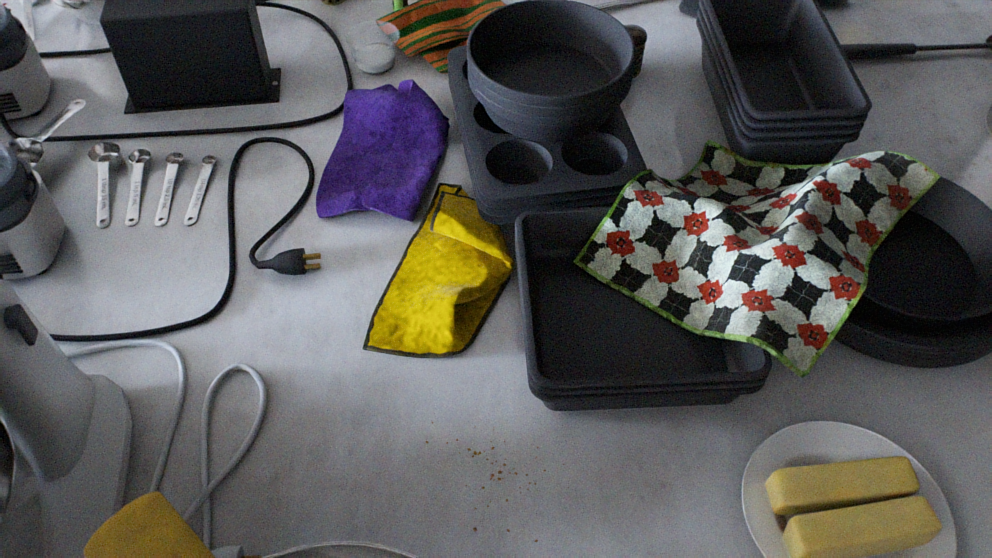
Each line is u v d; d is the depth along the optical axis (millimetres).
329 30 1172
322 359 826
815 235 806
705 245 829
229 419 784
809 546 659
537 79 954
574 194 891
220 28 996
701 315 811
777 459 737
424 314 840
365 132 1026
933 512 678
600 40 966
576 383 721
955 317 757
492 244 888
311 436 771
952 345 763
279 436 772
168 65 1026
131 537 519
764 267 782
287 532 713
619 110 960
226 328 851
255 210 957
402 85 1057
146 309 867
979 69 1115
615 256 857
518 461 754
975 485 736
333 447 764
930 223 881
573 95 857
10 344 649
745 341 751
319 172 997
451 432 773
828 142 923
